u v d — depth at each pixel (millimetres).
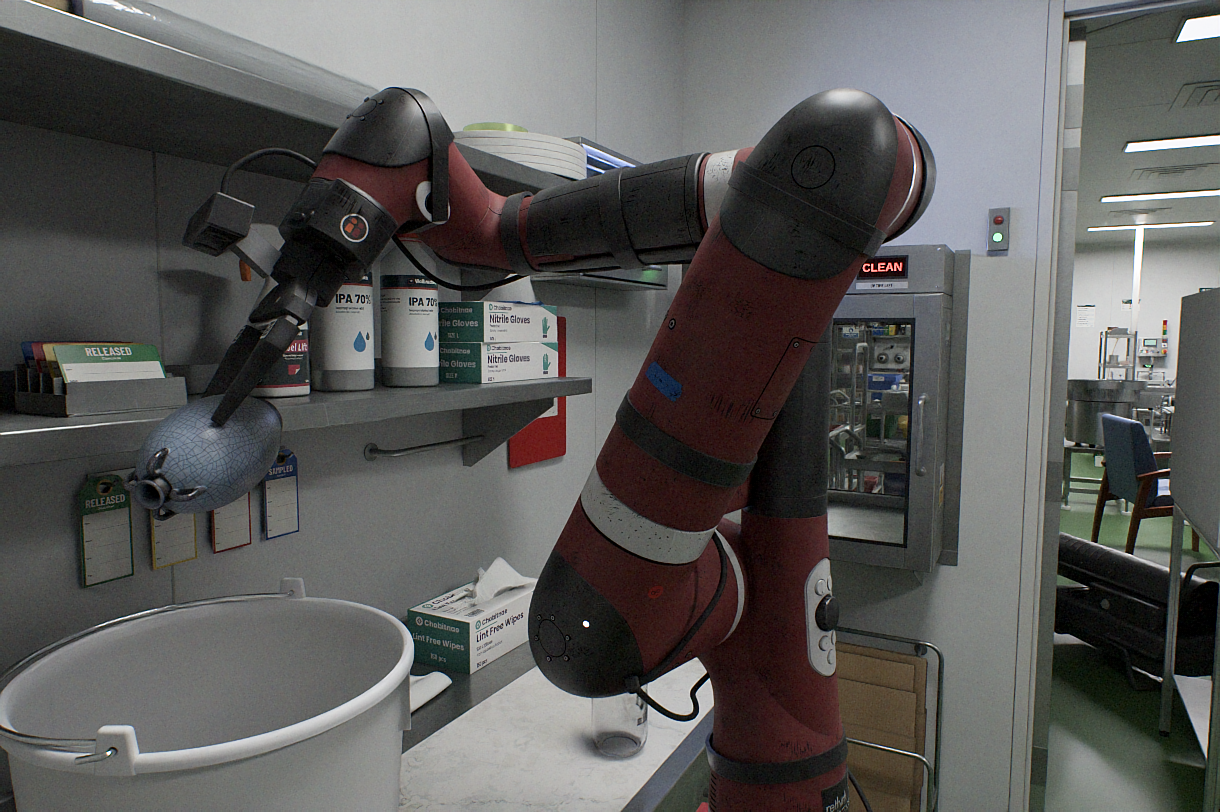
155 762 524
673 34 2390
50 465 926
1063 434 2162
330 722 581
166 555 1043
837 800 739
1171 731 2940
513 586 1477
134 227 999
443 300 1523
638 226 719
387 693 634
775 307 516
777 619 736
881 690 2203
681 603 645
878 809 2184
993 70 2074
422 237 797
